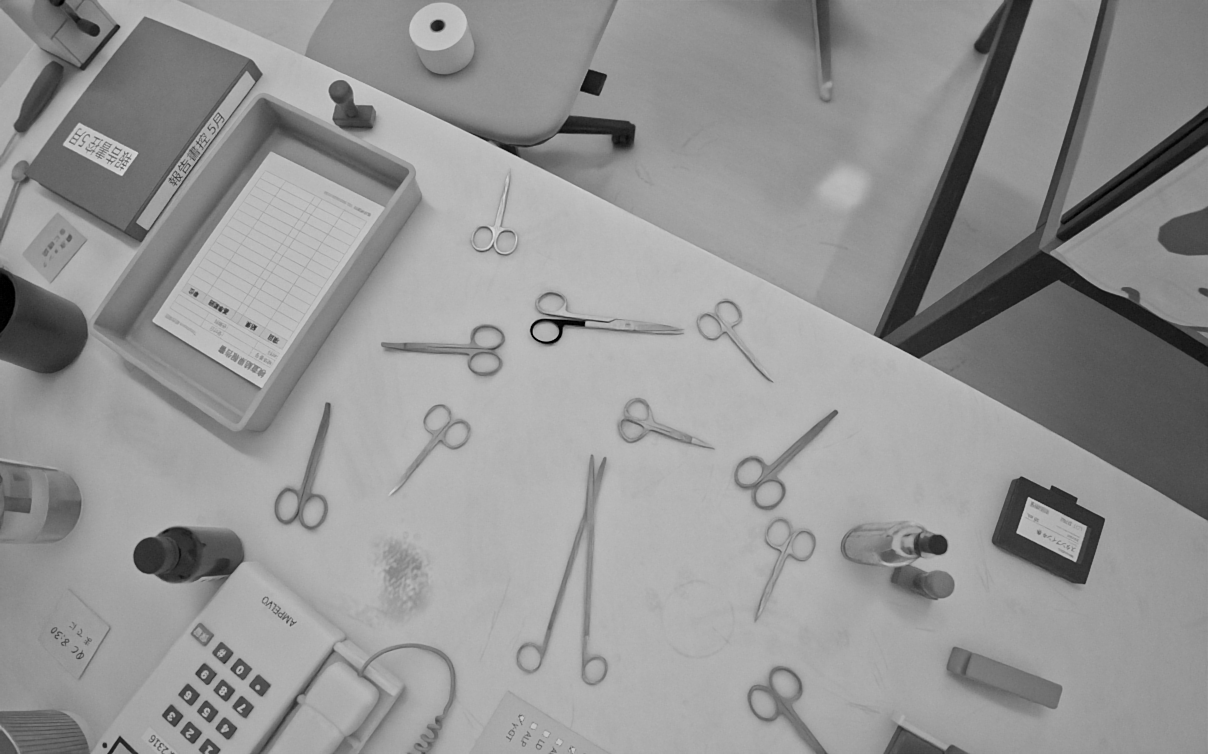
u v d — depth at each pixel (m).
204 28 0.705
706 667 0.544
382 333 0.614
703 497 0.579
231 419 0.553
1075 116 0.719
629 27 1.562
